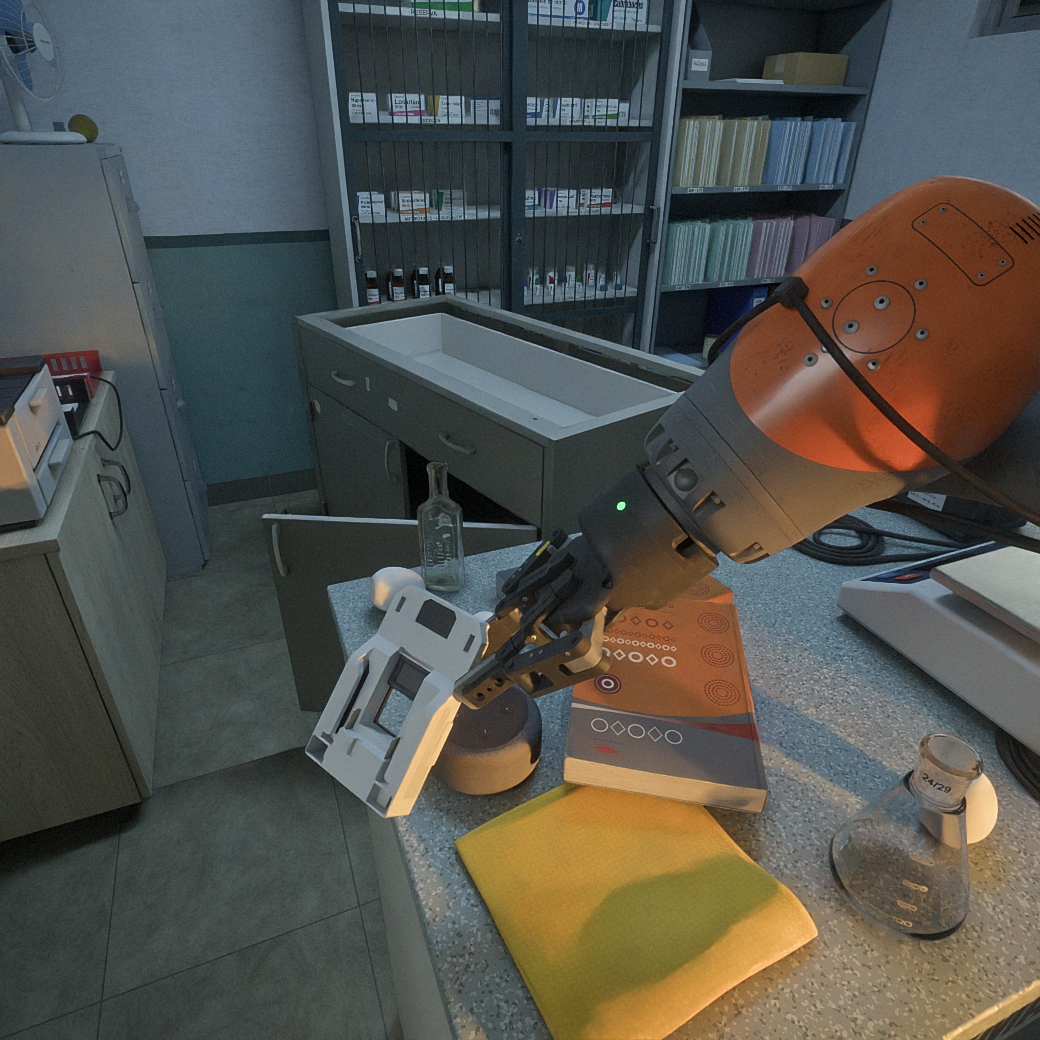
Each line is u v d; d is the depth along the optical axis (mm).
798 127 2663
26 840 1485
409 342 2256
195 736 1744
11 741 1311
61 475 1373
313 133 2348
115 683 1387
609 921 436
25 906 1359
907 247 296
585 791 524
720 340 367
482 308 2151
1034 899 462
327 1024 1182
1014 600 575
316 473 2314
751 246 2886
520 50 2142
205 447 2699
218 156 2276
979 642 583
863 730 592
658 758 510
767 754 569
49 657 1262
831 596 765
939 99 2476
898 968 423
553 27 2248
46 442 1284
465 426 1453
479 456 1444
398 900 692
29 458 1181
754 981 416
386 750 429
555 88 2549
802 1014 401
